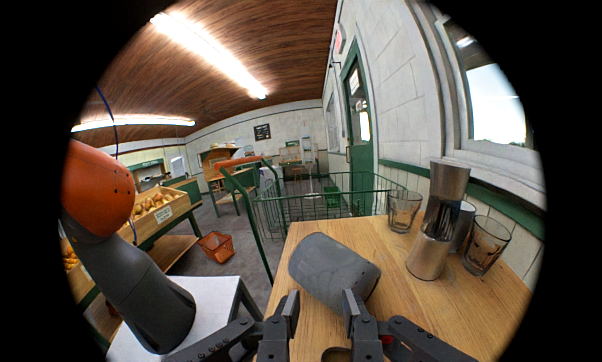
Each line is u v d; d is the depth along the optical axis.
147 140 2.789
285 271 0.251
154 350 0.125
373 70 0.639
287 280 0.230
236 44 1.014
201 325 0.242
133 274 0.149
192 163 5.058
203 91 1.975
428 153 0.431
